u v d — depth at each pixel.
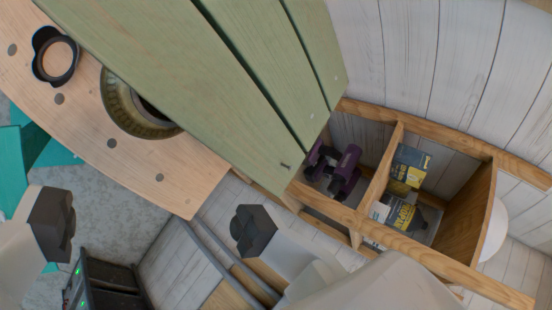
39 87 0.146
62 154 0.699
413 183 0.545
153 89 0.118
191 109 0.146
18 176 0.164
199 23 0.121
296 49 0.204
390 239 0.378
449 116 0.418
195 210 0.455
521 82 0.184
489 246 0.302
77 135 0.219
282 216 1.061
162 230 1.366
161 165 0.355
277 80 0.202
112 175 0.285
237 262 0.941
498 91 0.250
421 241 0.698
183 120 0.145
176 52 0.119
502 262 0.432
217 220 1.216
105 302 0.713
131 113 0.190
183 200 0.420
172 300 1.003
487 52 0.217
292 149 0.268
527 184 0.291
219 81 0.155
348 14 0.395
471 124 0.373
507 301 0.158
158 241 1.322
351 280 0.051
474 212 0.356
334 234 0.842
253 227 0.071
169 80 0.124
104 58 0.085
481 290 0.213
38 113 0.157
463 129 0.406
